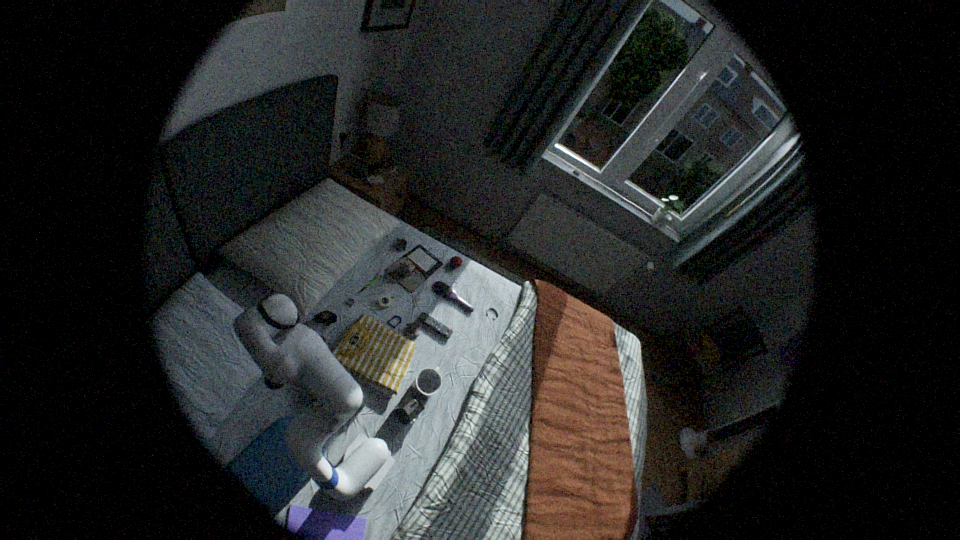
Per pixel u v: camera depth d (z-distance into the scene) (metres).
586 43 1.405
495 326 1.425
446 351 1.240
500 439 1.024
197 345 0.757
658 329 2.777
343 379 0.562
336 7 1.049
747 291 2.225
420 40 1.798
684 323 2.643
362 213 1.372
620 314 2.781
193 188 0.814
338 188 1.422
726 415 2.175
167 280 0.851
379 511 0.801
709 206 1.995
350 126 1.683
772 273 2.052
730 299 2.325
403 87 2.030
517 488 0.945
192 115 0.740
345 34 1.201
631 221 2.177
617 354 1.529
